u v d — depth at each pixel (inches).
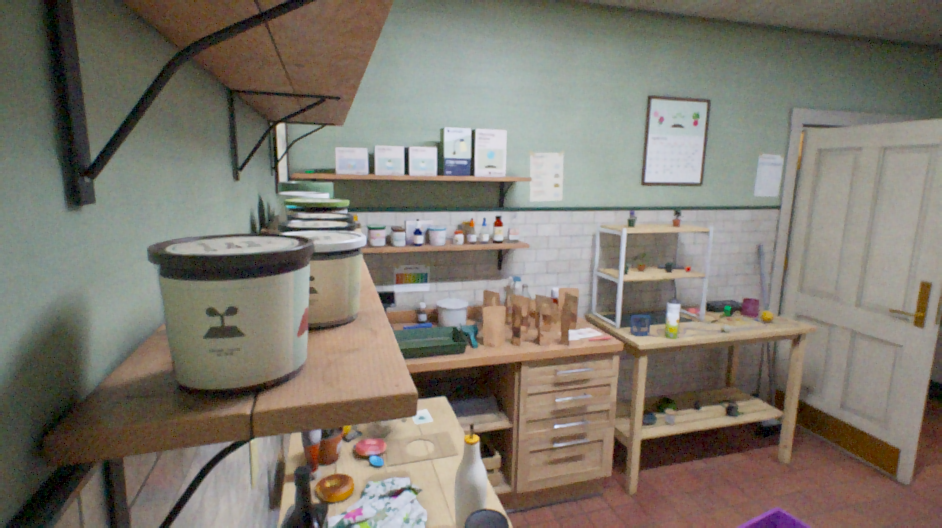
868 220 115.28
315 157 95.48
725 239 128.55
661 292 125.32
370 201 99.98
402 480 53.03
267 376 14.51
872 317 115.12
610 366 96.91
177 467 22.48
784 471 114.05
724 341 105.61
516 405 92.55
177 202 23.96
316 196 46.36
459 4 98.77
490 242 103.95
